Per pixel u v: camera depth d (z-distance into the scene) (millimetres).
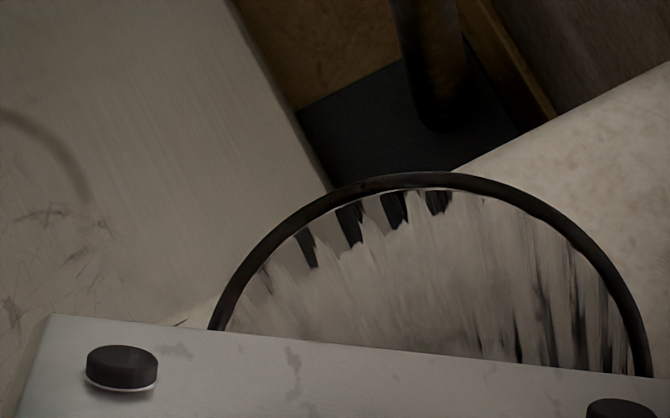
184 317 394
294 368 169
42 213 1214
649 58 916
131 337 171
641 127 390
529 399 168
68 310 1187
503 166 394
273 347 173
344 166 1242
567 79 1140
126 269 1190
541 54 1181
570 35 1068
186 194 1203
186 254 1188
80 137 1230
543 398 168
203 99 1226
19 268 1202
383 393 165
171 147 1217
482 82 1248
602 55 1013
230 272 1179
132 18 1256
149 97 1233
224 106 1222
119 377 159
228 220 1192
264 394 162
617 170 388
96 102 1237
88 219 1207
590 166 389
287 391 163
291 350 173
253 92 1222
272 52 1359
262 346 173
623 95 396
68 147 1228
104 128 1229
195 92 1229
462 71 1178
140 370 160
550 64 1169
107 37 1254
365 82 1261
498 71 1320
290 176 1196
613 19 948
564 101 1185
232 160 1207
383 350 176
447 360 175
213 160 1209
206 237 1190
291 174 1197
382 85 1259
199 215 1196
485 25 1277
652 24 878
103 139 1227
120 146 1223
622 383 174
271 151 1205
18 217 1216
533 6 1129
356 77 1341
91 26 1259
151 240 1195
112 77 1242
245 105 1219
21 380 160
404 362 173
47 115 1239
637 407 164
